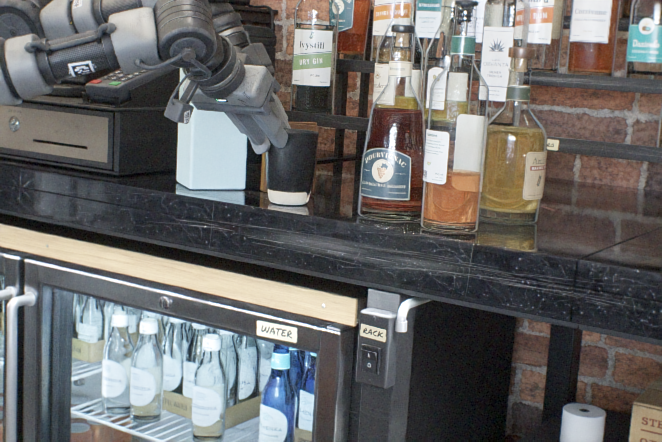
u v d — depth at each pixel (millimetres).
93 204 1619
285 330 1536
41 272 1819
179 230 1526
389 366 1362
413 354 1637
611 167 1976
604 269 1180
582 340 2043
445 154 1310
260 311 1573
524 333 2109
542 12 1771
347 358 1510
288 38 2352
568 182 1974
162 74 1756
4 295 1847
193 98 1333
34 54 1196
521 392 2127
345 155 2231
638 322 1164
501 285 1252
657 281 1148
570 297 1205
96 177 1650
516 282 1241
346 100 2128
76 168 1717
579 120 2000
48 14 1561
